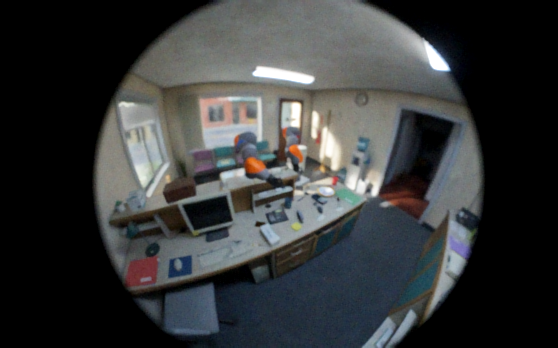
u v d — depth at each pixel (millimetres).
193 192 943
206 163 3142
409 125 2928
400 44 605
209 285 865
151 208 764
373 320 876
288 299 1170
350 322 907
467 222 851
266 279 1365
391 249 1677
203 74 1783
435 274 630
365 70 1446
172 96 2161
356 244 1826
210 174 3515
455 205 1429
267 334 831
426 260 1027
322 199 1530
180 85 2126
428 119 3633
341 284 1308
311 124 4443
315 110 4103
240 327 858
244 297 1146
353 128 3136
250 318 955
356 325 868
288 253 1172
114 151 703
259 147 3794
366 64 1238
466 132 1084
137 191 729
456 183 1392
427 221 1945
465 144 1146
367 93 2514
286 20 630
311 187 1823
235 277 1340
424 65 728
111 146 656
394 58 865
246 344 719
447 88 889
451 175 1458
